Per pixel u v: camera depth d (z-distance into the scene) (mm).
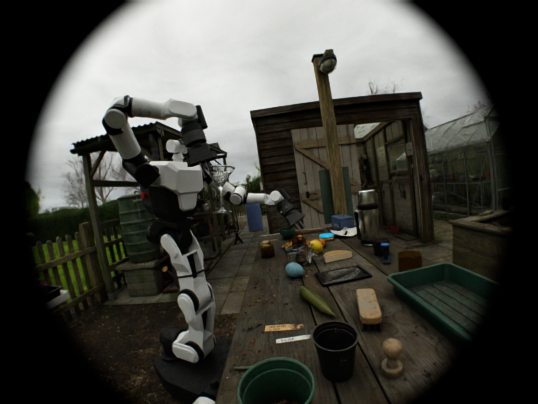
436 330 433
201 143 837
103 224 2728
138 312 2300
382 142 4296
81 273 4015
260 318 621
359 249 1091
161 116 789
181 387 1054
